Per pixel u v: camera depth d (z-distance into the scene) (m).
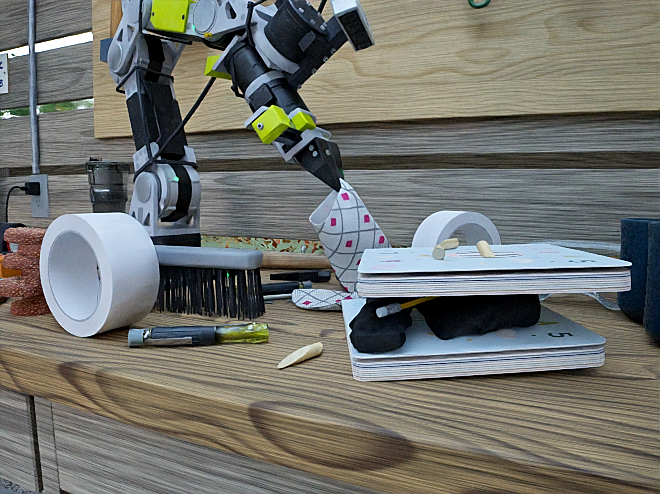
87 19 1.067
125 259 0.369
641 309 0.431
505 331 0.337
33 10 1.122
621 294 0.455
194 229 0.652
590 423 0.243
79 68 1.092
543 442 0.225
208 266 0.452
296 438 0.258
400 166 0.988
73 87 1.105
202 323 0.434
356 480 0.246
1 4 1.184
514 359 0.303
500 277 0.291
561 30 0.684
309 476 0.299
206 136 0.969
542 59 0.699
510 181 0.752
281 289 0.557
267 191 0.927
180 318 0.450
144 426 0.303
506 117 0.744
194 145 0.983
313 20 0.455
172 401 0.291
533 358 0.303
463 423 0.245
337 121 0.837
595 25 0.666
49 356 0.337
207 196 0.984
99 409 0.319
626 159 0.826
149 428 0.302
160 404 0.295
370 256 0.385
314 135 0.477
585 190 0.711
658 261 0.359
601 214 0.706
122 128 1.033
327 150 0.472
